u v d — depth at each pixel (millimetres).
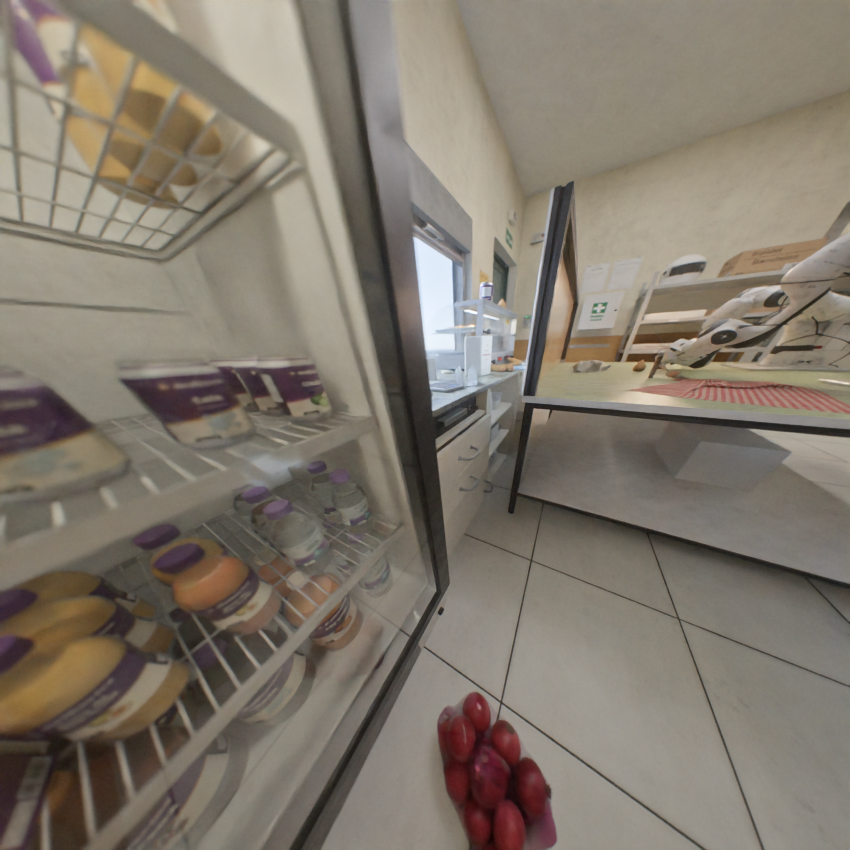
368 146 164
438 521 459
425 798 427
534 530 1033
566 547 941
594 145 1574
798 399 607
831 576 624
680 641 636
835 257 629
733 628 660
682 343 961
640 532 1001
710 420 581
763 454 890
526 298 2518
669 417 619
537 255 2283
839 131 1341
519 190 1931
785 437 1876
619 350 2301
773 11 955
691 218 1740
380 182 176
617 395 731
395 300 219
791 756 456
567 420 1958
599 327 2243
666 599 740
